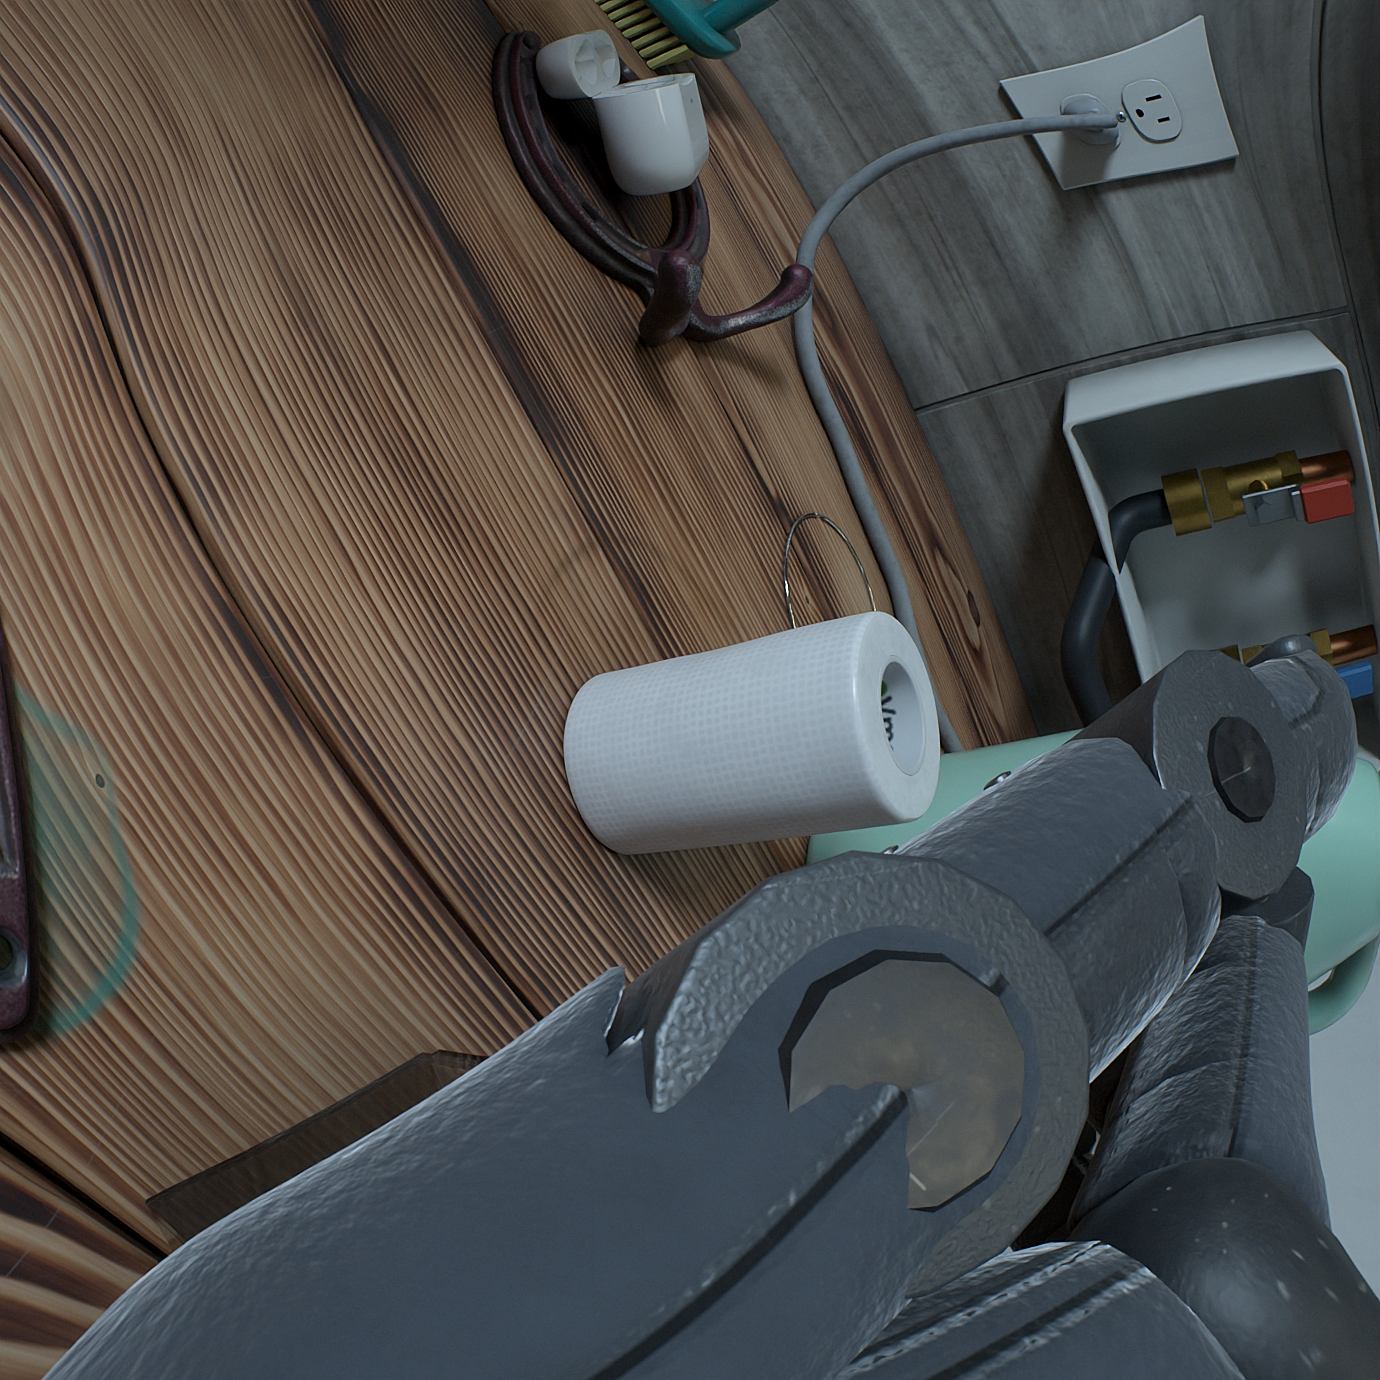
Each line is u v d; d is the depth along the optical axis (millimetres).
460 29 232
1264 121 309
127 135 132
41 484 120
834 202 353
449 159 222
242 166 160
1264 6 289
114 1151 105
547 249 252
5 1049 96
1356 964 233
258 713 156
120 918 123
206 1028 132
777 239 393
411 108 211
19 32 120
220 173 155
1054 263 416
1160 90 316
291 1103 141
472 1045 180
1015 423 478
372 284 194
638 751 206
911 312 466
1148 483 457
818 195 446
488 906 193
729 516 305
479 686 203
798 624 330
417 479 198
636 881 233
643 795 207
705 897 255
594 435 254
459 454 210
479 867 193
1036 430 475
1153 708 54
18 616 115
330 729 170
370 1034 160
